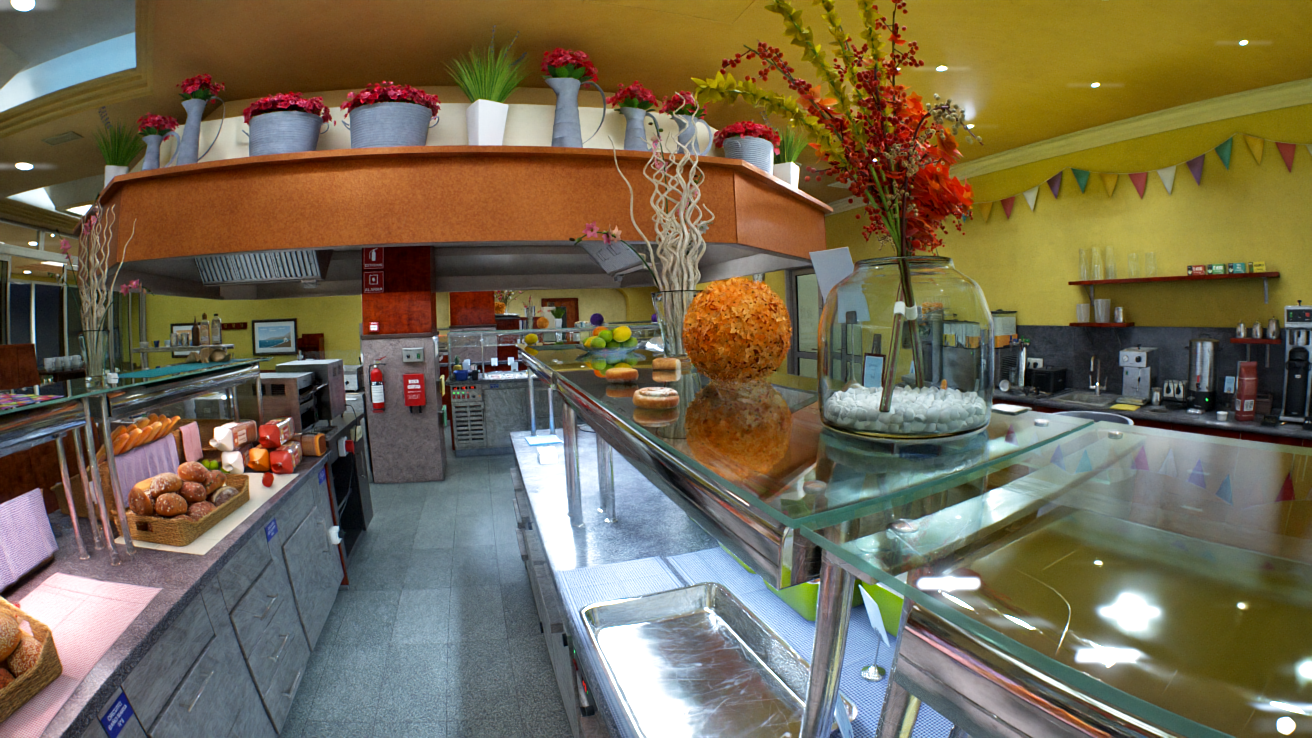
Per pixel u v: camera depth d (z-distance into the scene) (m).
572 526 1.590
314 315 6.798
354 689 1.660
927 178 0.471
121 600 0.752
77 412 0.847
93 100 1.636
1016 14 1.697
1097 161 2.852
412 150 1.954
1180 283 2.282
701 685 0.789
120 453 1.284
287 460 2.040
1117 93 2.160
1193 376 1.976
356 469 3.202
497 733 1.538
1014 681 0.174
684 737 0.653
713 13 2.041
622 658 0.885
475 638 2.206
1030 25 1.752
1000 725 0.172
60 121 1.599
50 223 3.239
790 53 2.405
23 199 2.740
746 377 0.986
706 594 1.063
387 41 2.034
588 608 0.978
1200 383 1.916
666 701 0.749
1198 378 1.899
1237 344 1.835
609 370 1.057
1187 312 2.236
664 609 1.033
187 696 0.759
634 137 2.345
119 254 1.557
